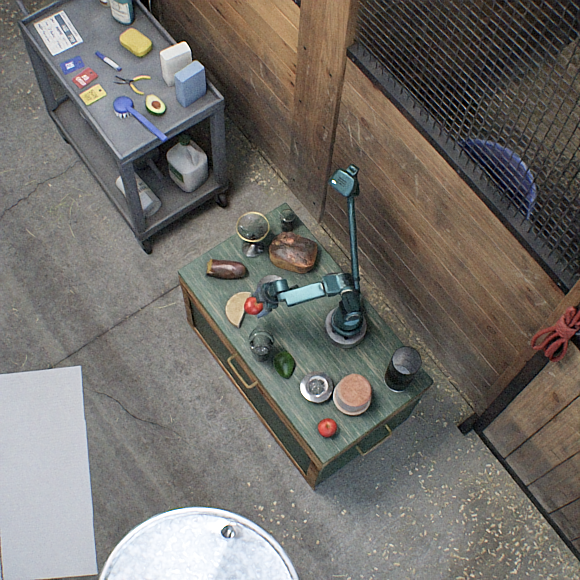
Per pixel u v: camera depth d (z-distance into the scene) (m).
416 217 3.140
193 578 2.531
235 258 3.277
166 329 3.738
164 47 3.354
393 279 3.652
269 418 3.404
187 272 3.246
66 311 3.750
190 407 3.606
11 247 3.861
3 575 3.277
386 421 3.215
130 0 3.278
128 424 3.564
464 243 2.940
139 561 2.543
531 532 3.448
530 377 2.860
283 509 3.453
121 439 3.538
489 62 3.989
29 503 3.404
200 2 3.696
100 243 3.887
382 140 3.021
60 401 3.581
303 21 2.952
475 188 2.660
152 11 4.239
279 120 3.720
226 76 3.957
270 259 3.258
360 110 3.031
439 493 3.503
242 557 2.564
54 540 3.349
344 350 3.150
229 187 4.026
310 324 3.184
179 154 3.625
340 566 3.370
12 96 4.192
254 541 2.585
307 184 3.811
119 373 3.650
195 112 3.193
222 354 3.481
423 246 3.226
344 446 3.009
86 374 3.641
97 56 3.326
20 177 4.007
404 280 3.557
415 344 3.758
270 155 4.058
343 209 3.681
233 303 3.174
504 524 3.458
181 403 3.611
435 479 3.526
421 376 3.122
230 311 3.161
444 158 2.717
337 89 3.043
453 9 3.315
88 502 3.420
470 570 3.379
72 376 3.626
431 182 2.894
